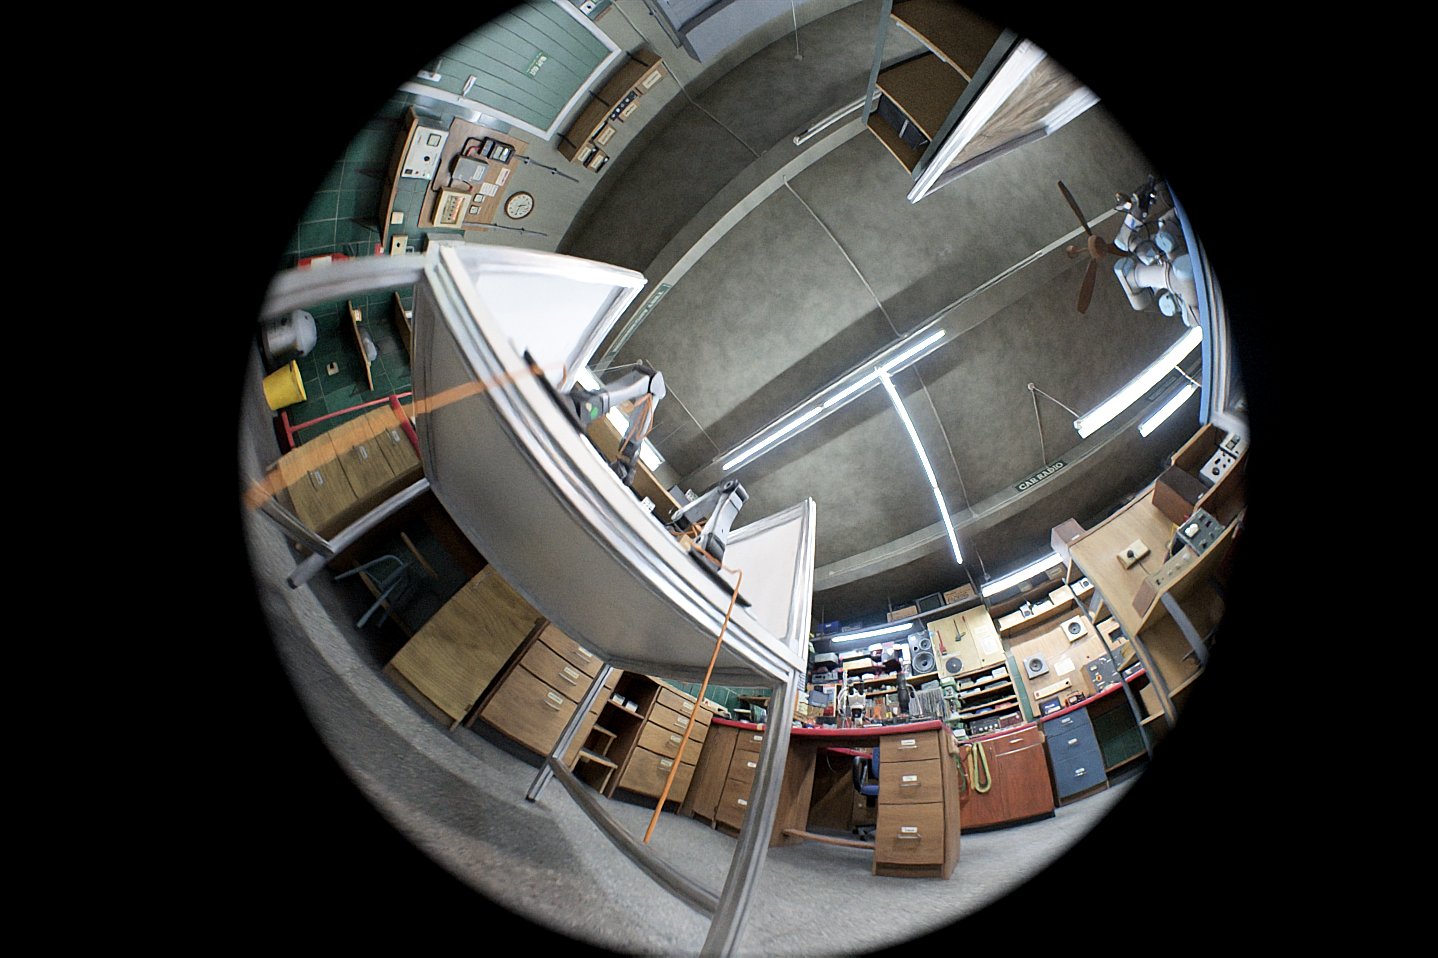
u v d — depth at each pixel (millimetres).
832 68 833
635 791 843
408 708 294
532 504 454
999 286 1318
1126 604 436
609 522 365
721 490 830
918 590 3298
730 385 2605
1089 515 1951
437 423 471
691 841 546
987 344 1732
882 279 1784
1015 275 1222
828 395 2165
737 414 2739
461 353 266
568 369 1063
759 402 2614
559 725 841
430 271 212
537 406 326
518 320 571
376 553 683
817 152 1296
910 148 611
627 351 2694
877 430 2424
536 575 692
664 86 962
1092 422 1059
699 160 1570
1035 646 1641
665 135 1455
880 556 2916
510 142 734
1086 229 617
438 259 227
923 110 377
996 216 1172
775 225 1780
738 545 1259
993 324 1633
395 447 686
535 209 1444
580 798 347
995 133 306
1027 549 2484
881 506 2808
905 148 618
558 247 2062
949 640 2317
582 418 482
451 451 506
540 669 955
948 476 2416
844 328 2074
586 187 1607
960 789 778
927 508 2658
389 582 581
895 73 309
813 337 2184
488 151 662
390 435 657
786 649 507
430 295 227
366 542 596
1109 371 1259
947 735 753
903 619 2826
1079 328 1271
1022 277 1203
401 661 394
